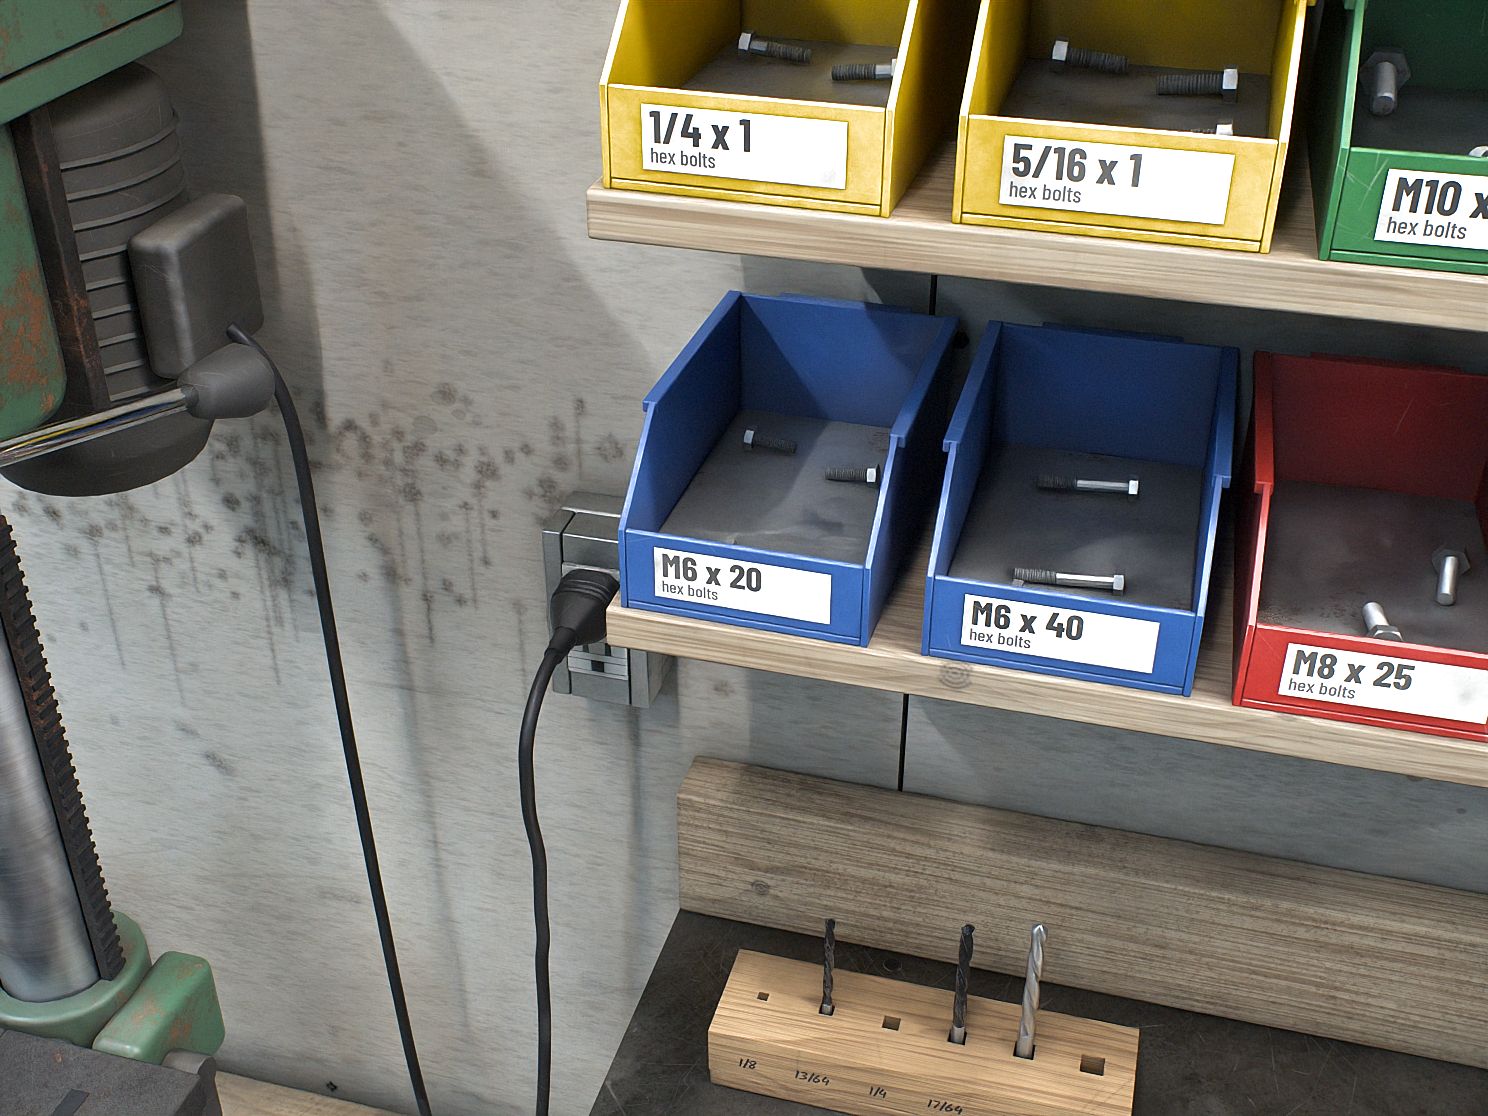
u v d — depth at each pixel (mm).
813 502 738
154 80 774
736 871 953
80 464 798
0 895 823
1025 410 777
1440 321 542
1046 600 637
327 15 798
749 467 765
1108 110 630
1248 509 686
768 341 796
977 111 573
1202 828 903
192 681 1053
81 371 742
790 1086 858
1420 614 664
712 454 776
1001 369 770
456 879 1081
